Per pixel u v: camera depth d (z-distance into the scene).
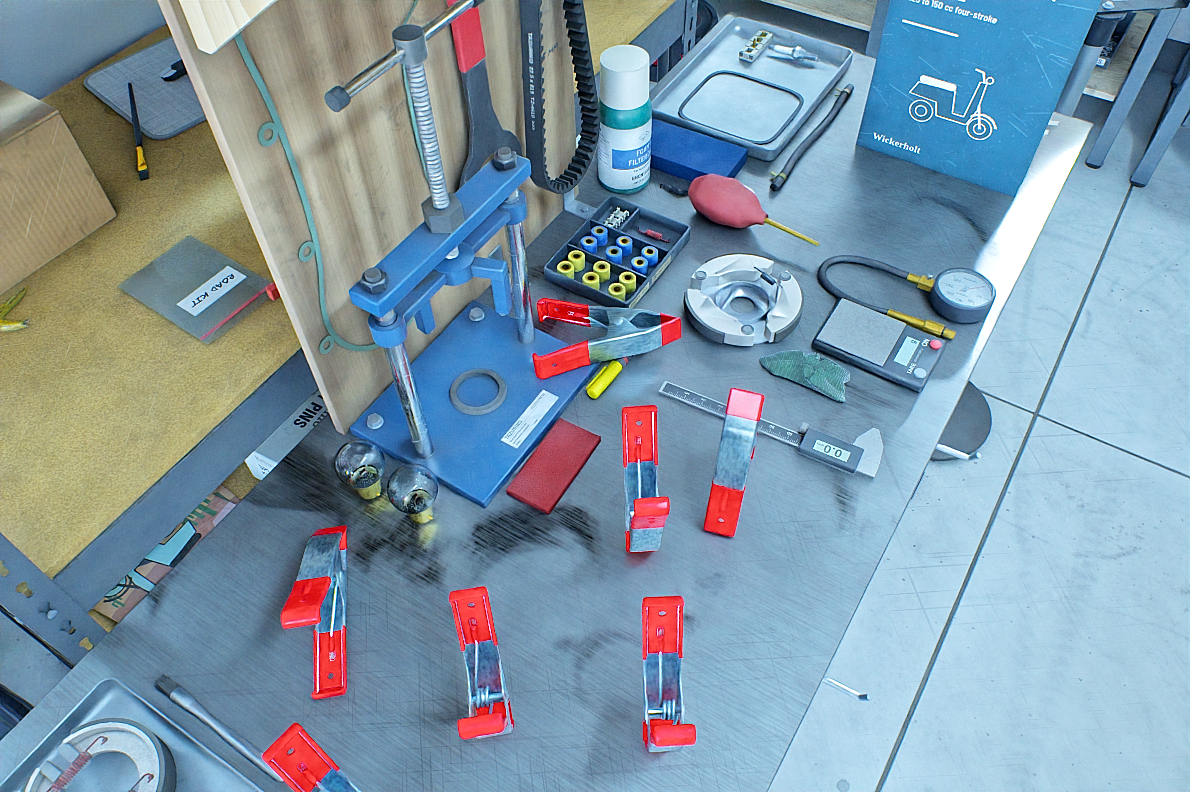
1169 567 1.749
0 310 0.972
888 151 1.186
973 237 1.091
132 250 1.036
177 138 1.163
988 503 1.845
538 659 0.782
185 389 0.909
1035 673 1.629
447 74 0.831
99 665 0.787
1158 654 1.645
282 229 0.733
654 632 0.670
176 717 0.758
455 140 0.883
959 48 1.044
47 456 0.863
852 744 1.560
